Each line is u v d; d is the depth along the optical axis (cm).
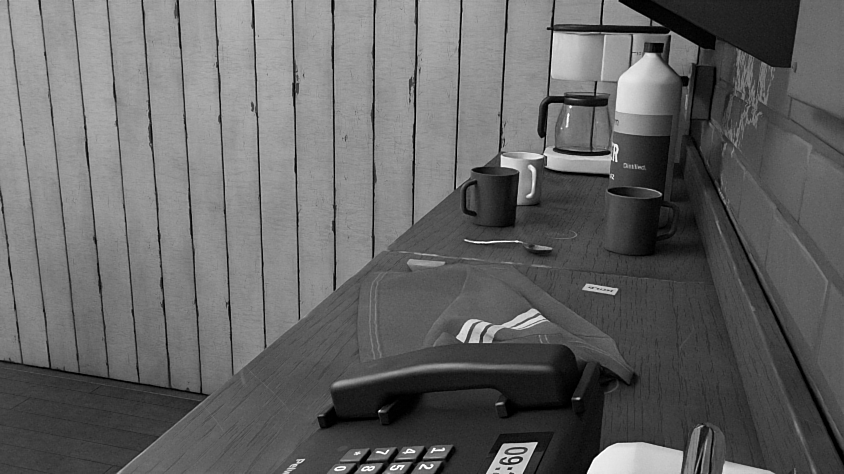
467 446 46.9
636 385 68.1
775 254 70.8
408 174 212.7
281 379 67.6
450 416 52.0
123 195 240.5
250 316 238.7
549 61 194.7
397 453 48.3
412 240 112.7
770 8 68.7
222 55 218.9
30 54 236.4
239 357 243.7
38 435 225.9
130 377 257.9
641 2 145.3
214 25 217.2
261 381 67.1
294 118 217.9
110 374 260.0
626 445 29.4
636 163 119.4
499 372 49.8
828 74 48.2
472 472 43.5
